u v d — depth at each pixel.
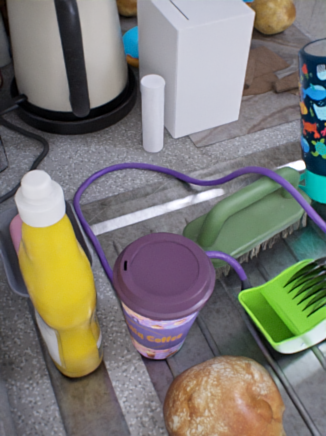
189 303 0.388
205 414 0.389
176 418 0.404
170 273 0.404
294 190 0.502
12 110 0.656
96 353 0.442
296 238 0.577
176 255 0.417
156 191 0.613
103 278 0.534
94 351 0.435
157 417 0.441
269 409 0.400
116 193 0.613
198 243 0.518
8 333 0.491
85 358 0.433
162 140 0.656
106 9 0.603
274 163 0.648
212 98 0.651
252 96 0.740
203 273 0.403
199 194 0.613
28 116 0.676
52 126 0.670
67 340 0.410
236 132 0.687
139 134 0.685
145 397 0.452
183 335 0.444
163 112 0.623
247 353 0.485
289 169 0.526
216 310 0.515
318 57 0.480
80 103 0.585
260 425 0.388
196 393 0.400
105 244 0.568
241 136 0.685
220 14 0.577
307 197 0.563
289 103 0.731
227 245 0.518
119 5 0.849
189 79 0.611
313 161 0.544
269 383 0.417
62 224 0.338
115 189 0.617
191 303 0.390
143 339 0.440
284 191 0.555
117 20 0.638
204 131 0.687
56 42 0.596
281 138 0.684
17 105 0.658
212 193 0.617
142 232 0.580
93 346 0.430
